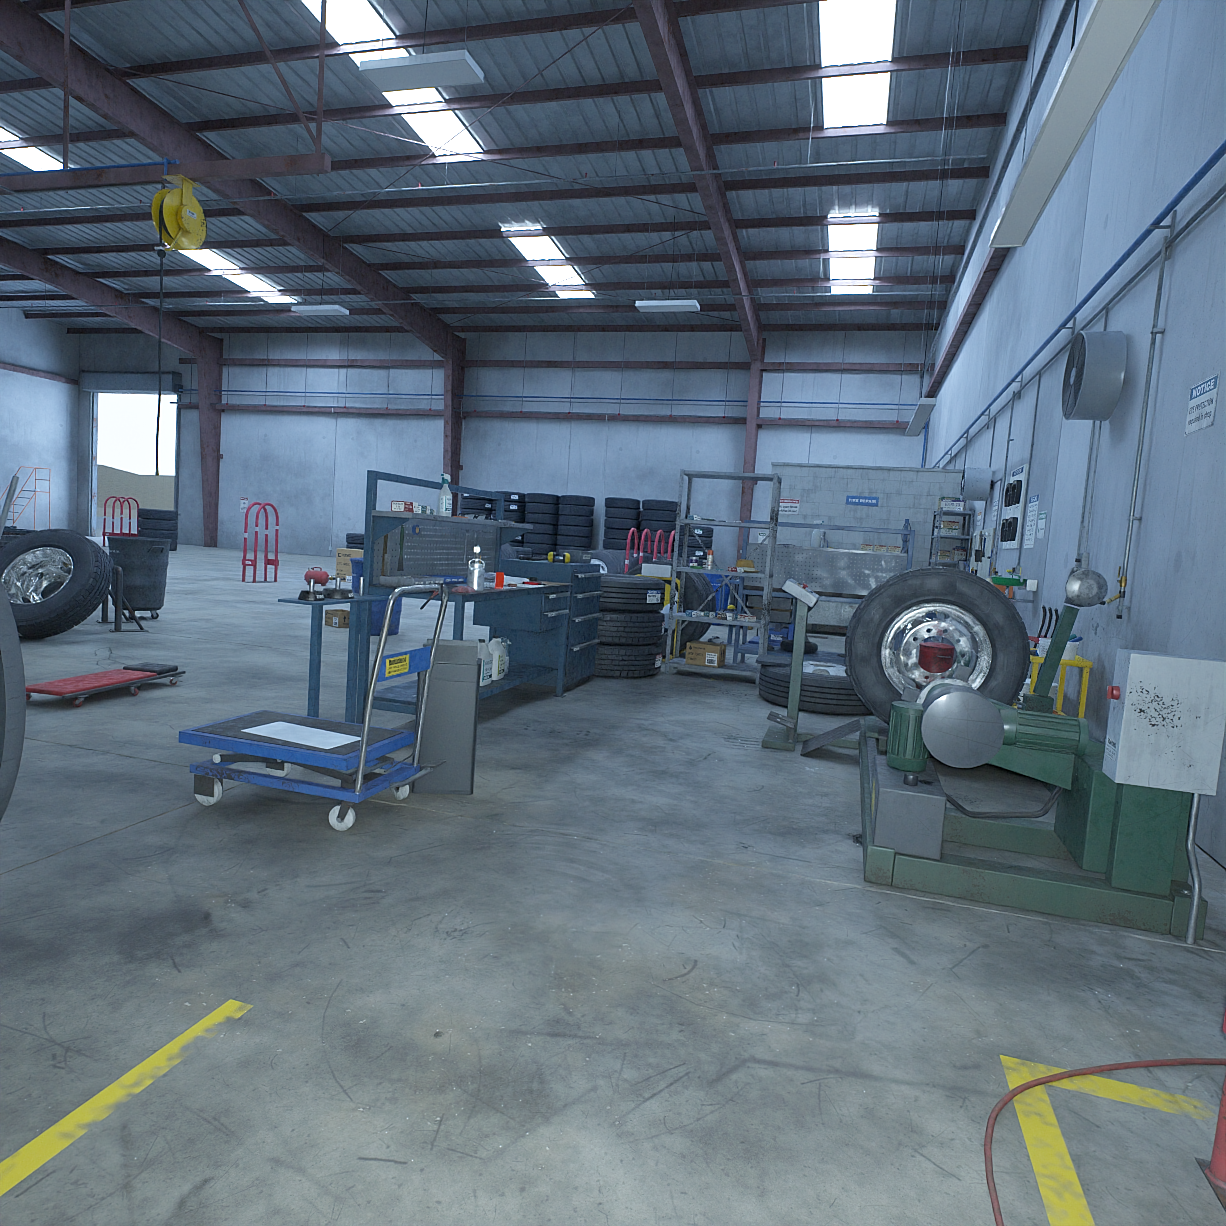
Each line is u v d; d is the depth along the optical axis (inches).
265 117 556.85
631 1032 78.93
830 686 242.17
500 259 761.54
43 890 99.20
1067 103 116.09
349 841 121.15
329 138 580.77
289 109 547.87
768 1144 65.31
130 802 130.74
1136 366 204.44
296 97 533.24
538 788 152.92
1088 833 117.01
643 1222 56.97
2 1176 56.97
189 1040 73.01
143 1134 61.73
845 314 821.68
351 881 107.71
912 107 485.22
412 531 196.45
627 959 92.66
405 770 137.39
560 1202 58.17
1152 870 110.44
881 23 418.09
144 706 194.40
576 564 248.20
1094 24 99.02
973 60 432.55
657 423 925.83
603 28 443.82
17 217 770.23
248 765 154.39
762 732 213.57
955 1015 85.93
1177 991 94.25
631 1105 68.70
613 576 308.77
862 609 188.11
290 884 105.56
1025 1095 73.67
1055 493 275.48
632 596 278.68
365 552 179.73
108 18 473.88
